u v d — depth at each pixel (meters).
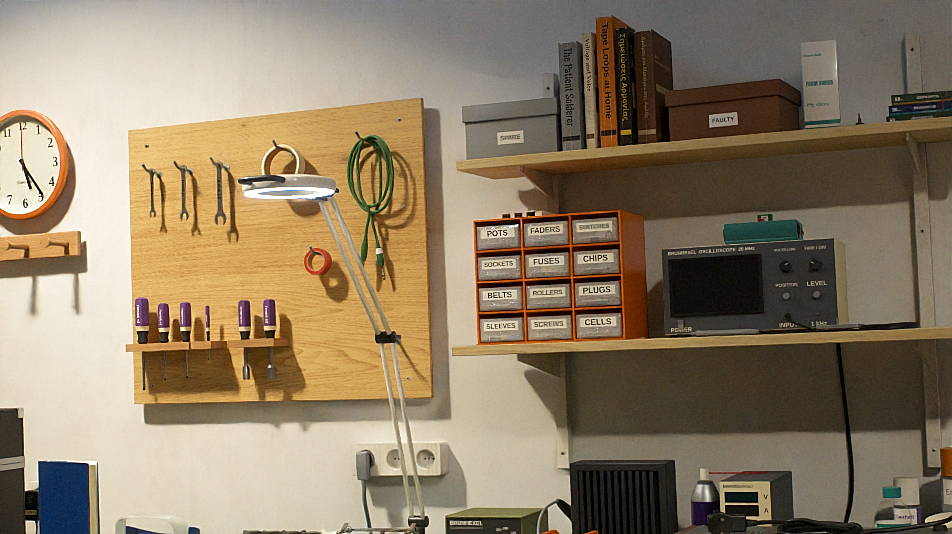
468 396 2.894
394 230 2.938
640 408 2.756
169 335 3.138
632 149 2.558
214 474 3.116
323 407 3.019
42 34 3.340
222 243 3.095
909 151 2.582
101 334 3.244
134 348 3.100
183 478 3.146
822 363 2.627
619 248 2.683
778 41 2.680
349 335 2.968
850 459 2.592
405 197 2.931
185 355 3.120
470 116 2.692
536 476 2.832
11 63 3.372
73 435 3.263
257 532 2.795
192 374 3.111
